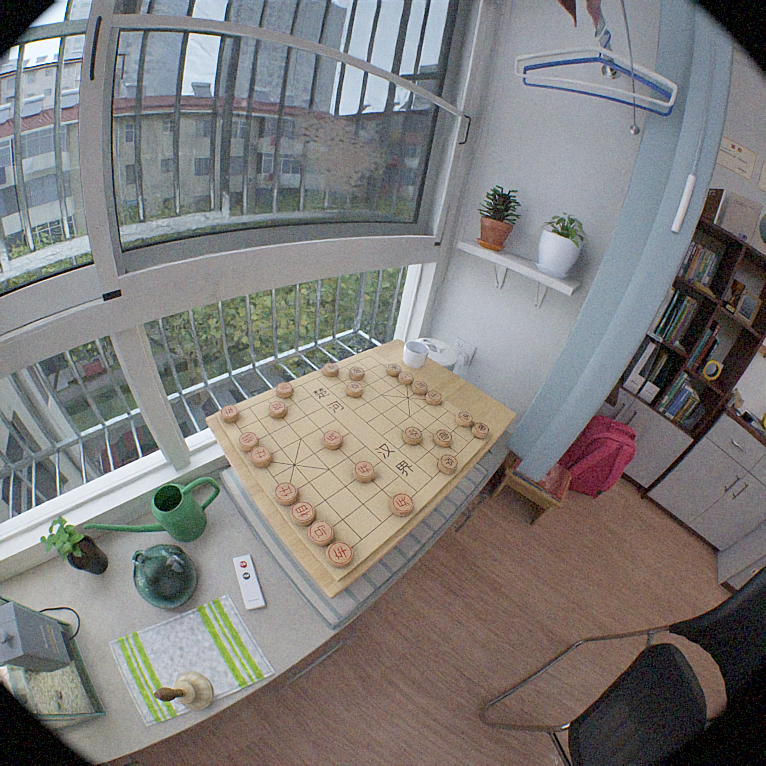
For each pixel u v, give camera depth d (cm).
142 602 39.4
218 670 33.5
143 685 25.1
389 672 64.6
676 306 105.5
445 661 68.4
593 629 72.6
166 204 34.0
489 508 122.9
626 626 70.3
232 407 52.6
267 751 36.3
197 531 55.0
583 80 42.8
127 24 12.6
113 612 34.7
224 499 66.0
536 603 85.5
